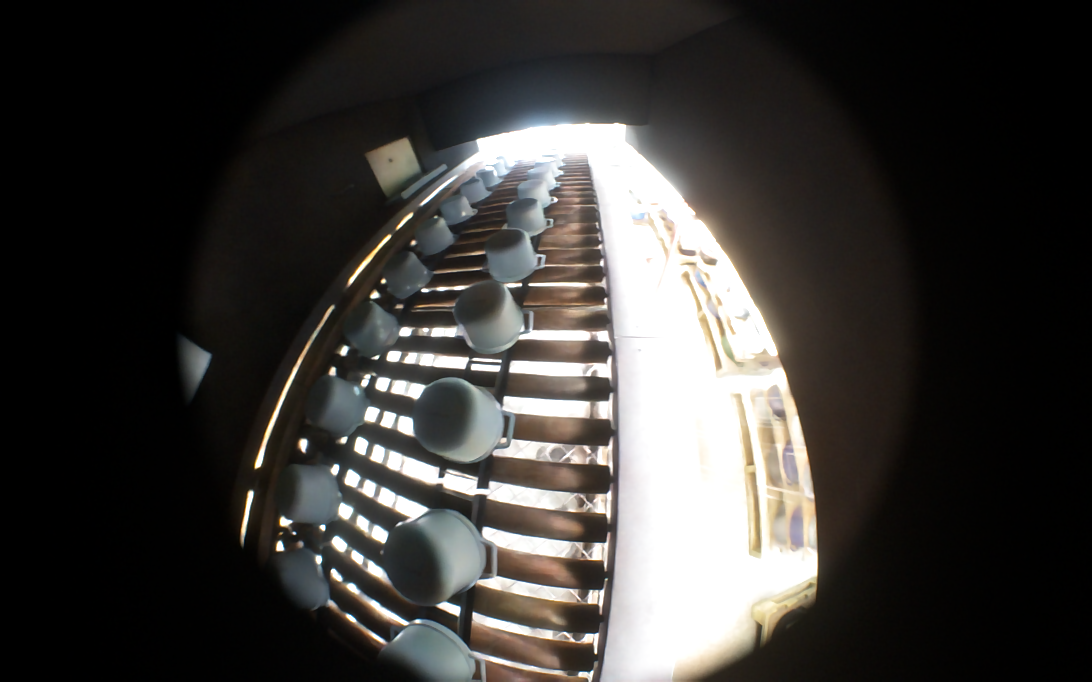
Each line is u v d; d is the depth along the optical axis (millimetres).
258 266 469
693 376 1454
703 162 732
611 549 413
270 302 550
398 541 293
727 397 1315
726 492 957
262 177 374
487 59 801
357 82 438
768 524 677
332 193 784
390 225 1299
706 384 1402
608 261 974
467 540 370
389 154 1125
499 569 385
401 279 914
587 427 603
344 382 613
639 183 3220
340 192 771
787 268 404
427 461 582
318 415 481
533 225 1104
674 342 1639
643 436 543
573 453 1323
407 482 536
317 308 819
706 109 575
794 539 482
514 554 427
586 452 1318
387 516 465
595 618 289
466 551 340
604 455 1242
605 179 1658
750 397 1156
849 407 207
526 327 881
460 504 498
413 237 1490
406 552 281
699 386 1403
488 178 1763
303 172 571
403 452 597
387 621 252
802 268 350
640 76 990
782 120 267
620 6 293
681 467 476
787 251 395
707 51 387
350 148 794
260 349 503
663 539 377
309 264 743
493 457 572
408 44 345
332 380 562
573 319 841
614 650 208
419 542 297
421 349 855
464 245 1263
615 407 638
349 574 315
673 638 200
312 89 277
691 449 1169
